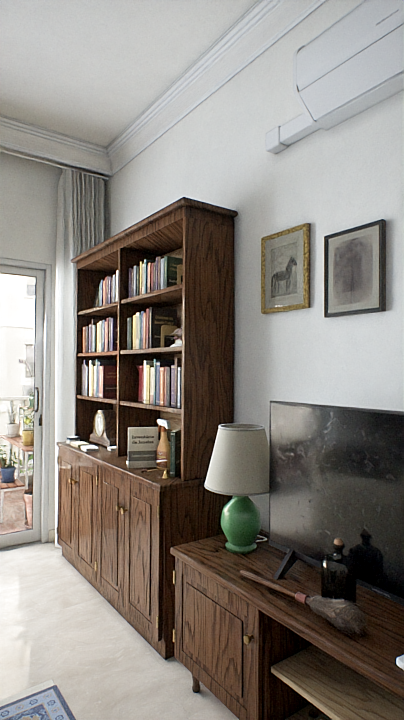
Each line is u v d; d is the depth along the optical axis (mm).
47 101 2852
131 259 2751
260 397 2150
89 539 2700
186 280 2132
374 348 1661
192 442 2142
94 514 2648
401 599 1314
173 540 2075
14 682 1902
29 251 3388
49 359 3471
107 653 2100
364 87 1583
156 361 2416
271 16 2070
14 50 2397
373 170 1677
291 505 1665
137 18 2173
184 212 2139
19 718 1697
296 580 1592
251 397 2202
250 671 1492
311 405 1598
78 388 3276
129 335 2682
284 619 1353
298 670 1460
